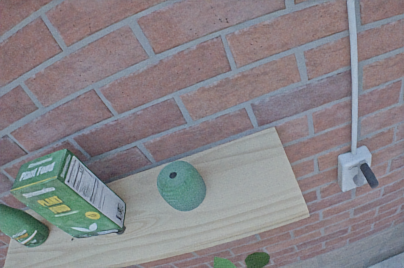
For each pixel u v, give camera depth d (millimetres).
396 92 552
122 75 446
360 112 578
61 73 421
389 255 1487
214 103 509
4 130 478
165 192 456
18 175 433
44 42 379
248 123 555
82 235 522
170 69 448
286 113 549
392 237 1248
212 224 465
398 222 1100
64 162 414
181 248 452
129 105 484
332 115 572
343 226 987
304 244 1041
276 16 412
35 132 491
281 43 442
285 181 473
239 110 530
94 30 383
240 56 449
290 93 516
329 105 555
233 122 548
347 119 587
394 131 647
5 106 441
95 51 407
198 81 472
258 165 514
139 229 504
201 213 486
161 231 487
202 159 569
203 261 1008
